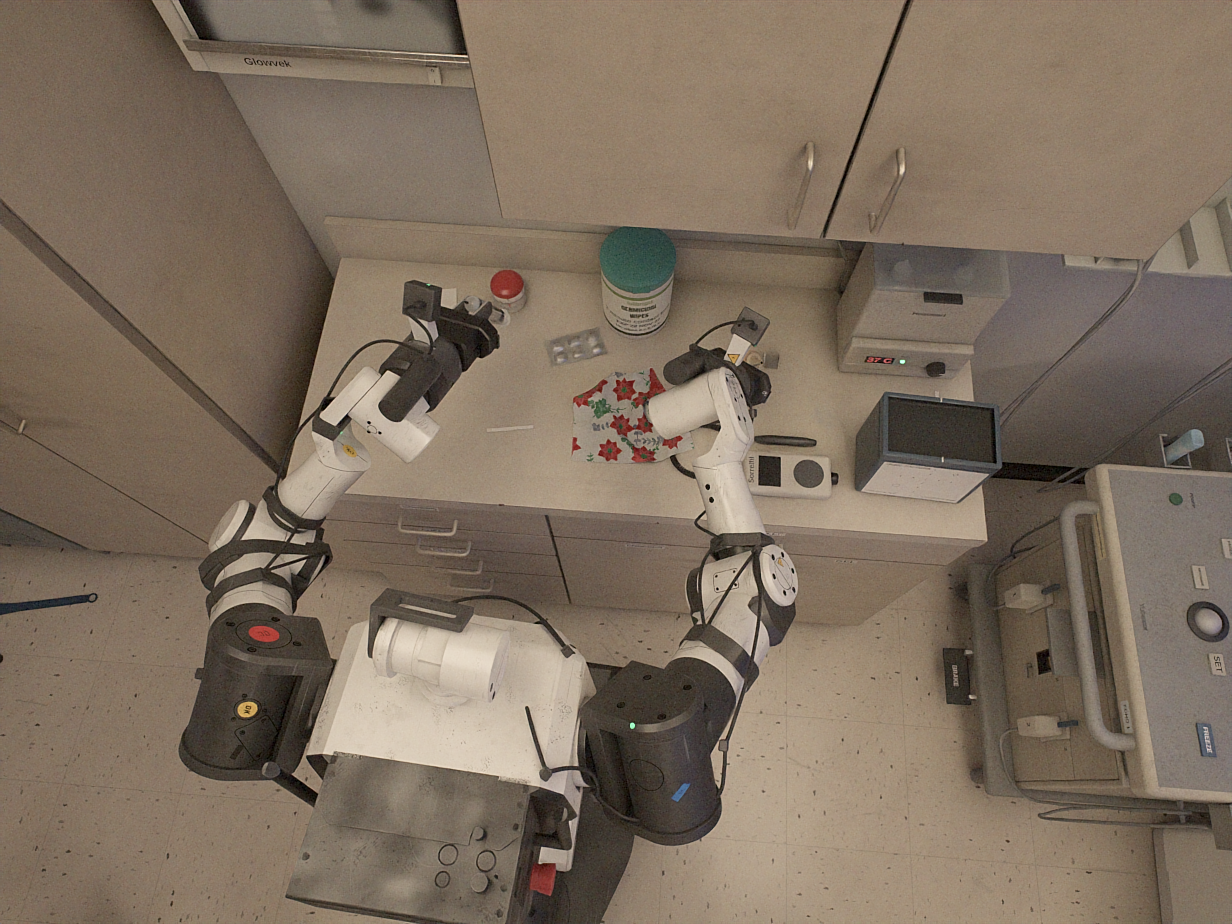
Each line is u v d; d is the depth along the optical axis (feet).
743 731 6.871
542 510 4.549
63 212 2.962
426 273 5.094
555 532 4.975
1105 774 5.021
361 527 5.203
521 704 2.643
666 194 3.015
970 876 6.460
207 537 6.384
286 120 4.166
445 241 4.898
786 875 6.459
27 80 2.753
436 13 3.141
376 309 4.993
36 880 6.431
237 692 2.632
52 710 6.920
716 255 4.822
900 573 5.237
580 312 4.989
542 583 6.282
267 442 4.687
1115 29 2.253
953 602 7.293
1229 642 4.367
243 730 2.678
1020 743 6.127
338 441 3.421
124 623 7.201
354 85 3.918
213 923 6.322
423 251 5.009
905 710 6.939
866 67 2.431
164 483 5.178
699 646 2.963
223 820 6.599
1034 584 5.883
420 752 2.551
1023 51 2.340
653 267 4.413
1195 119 2.515
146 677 7.025
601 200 3.073
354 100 4.006
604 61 2.483
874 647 7.139
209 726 2.664
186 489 5.260
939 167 2.784
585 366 4.847
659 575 5.768
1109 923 6.339
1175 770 4.123
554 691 2.669
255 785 6.700
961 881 6.447
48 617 7.219
